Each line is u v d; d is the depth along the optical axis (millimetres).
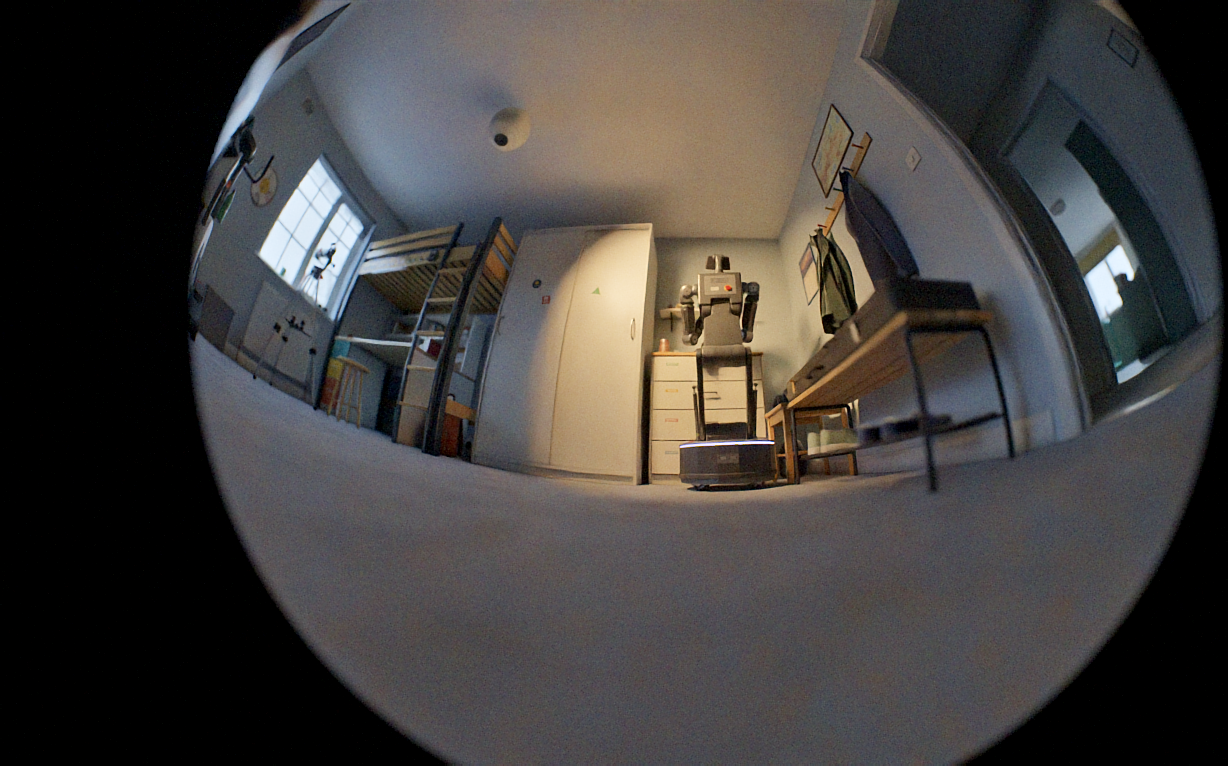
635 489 1408
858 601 156
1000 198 681
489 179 2360
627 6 1263
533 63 1503
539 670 72
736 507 790
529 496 733
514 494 712
